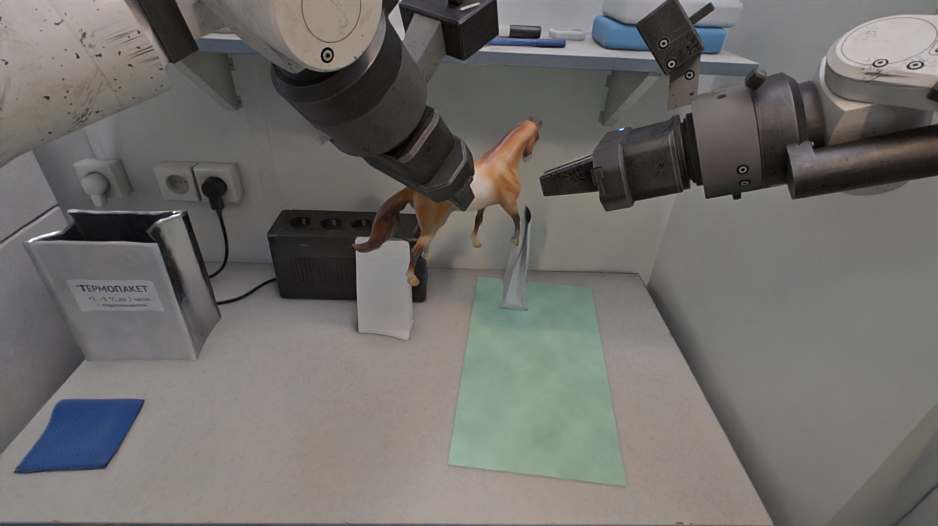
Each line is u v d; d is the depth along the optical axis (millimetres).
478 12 358
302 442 662
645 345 857
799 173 340
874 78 309
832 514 547
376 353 809
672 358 833
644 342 863
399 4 377
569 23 769
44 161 882
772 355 654
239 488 603
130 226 743
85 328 734
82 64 202
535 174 916
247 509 582
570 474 638
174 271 750
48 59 194
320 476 621
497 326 877
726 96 372
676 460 666
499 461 649
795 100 345
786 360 627
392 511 588
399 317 823
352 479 620
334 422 691
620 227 986
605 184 395
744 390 714
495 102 837
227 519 571
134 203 933
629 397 755
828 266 562
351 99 302
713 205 812
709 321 814
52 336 868
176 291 753
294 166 897
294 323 861
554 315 910
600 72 812
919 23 313
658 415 729
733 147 363
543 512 596
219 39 591
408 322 827
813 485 576
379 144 345
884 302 489
